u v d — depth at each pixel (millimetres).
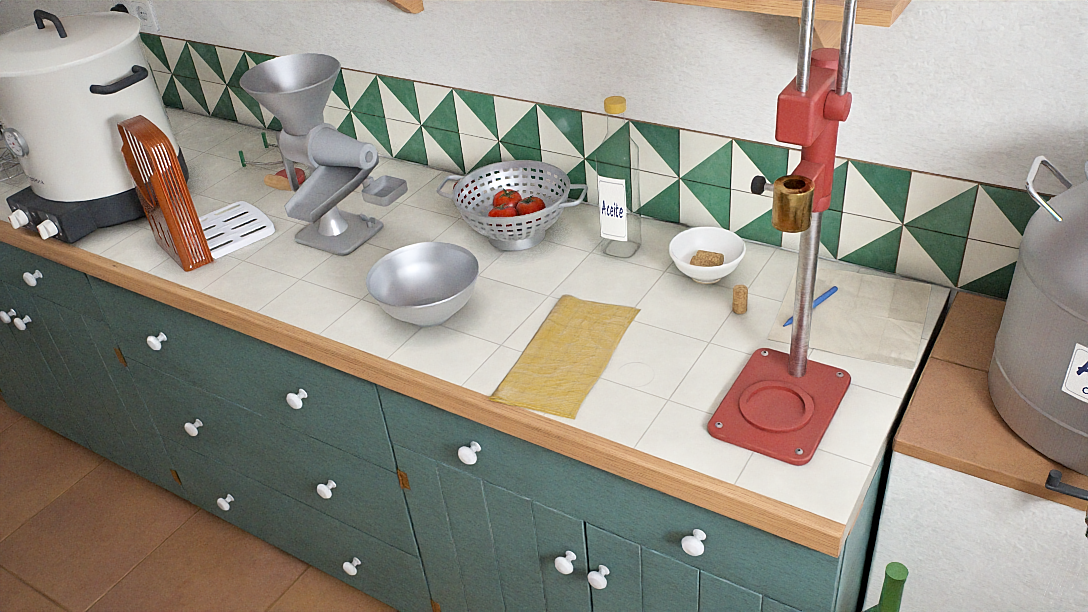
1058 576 1281
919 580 1426
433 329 1577
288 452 1922
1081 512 1205
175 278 1774
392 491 1777
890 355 1425
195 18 2209
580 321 1555
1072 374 1137
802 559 1267
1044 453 1222
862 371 1402
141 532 2442
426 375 1478
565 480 1457
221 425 2024
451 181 1990
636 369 1450
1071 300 1101
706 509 1315
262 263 1791
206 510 2357
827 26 1316
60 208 1875
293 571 2298
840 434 1302
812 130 1051
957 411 1319
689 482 1256
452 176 1792
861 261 1613
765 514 1210
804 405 1334
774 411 1333
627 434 1338
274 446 1942
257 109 2263
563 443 1356
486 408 1410
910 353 1425
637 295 1605
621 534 1458
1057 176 1206
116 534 2444
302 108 1646
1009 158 1391
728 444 1305
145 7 2269
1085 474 1192
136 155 1795
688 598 1458
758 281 1608
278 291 1709
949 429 1292
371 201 1691
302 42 2061
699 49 1562
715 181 1681
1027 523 1260
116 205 1909
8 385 2643
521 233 1771
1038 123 1342
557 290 1637
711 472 1266
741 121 1595
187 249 1768
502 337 1543
